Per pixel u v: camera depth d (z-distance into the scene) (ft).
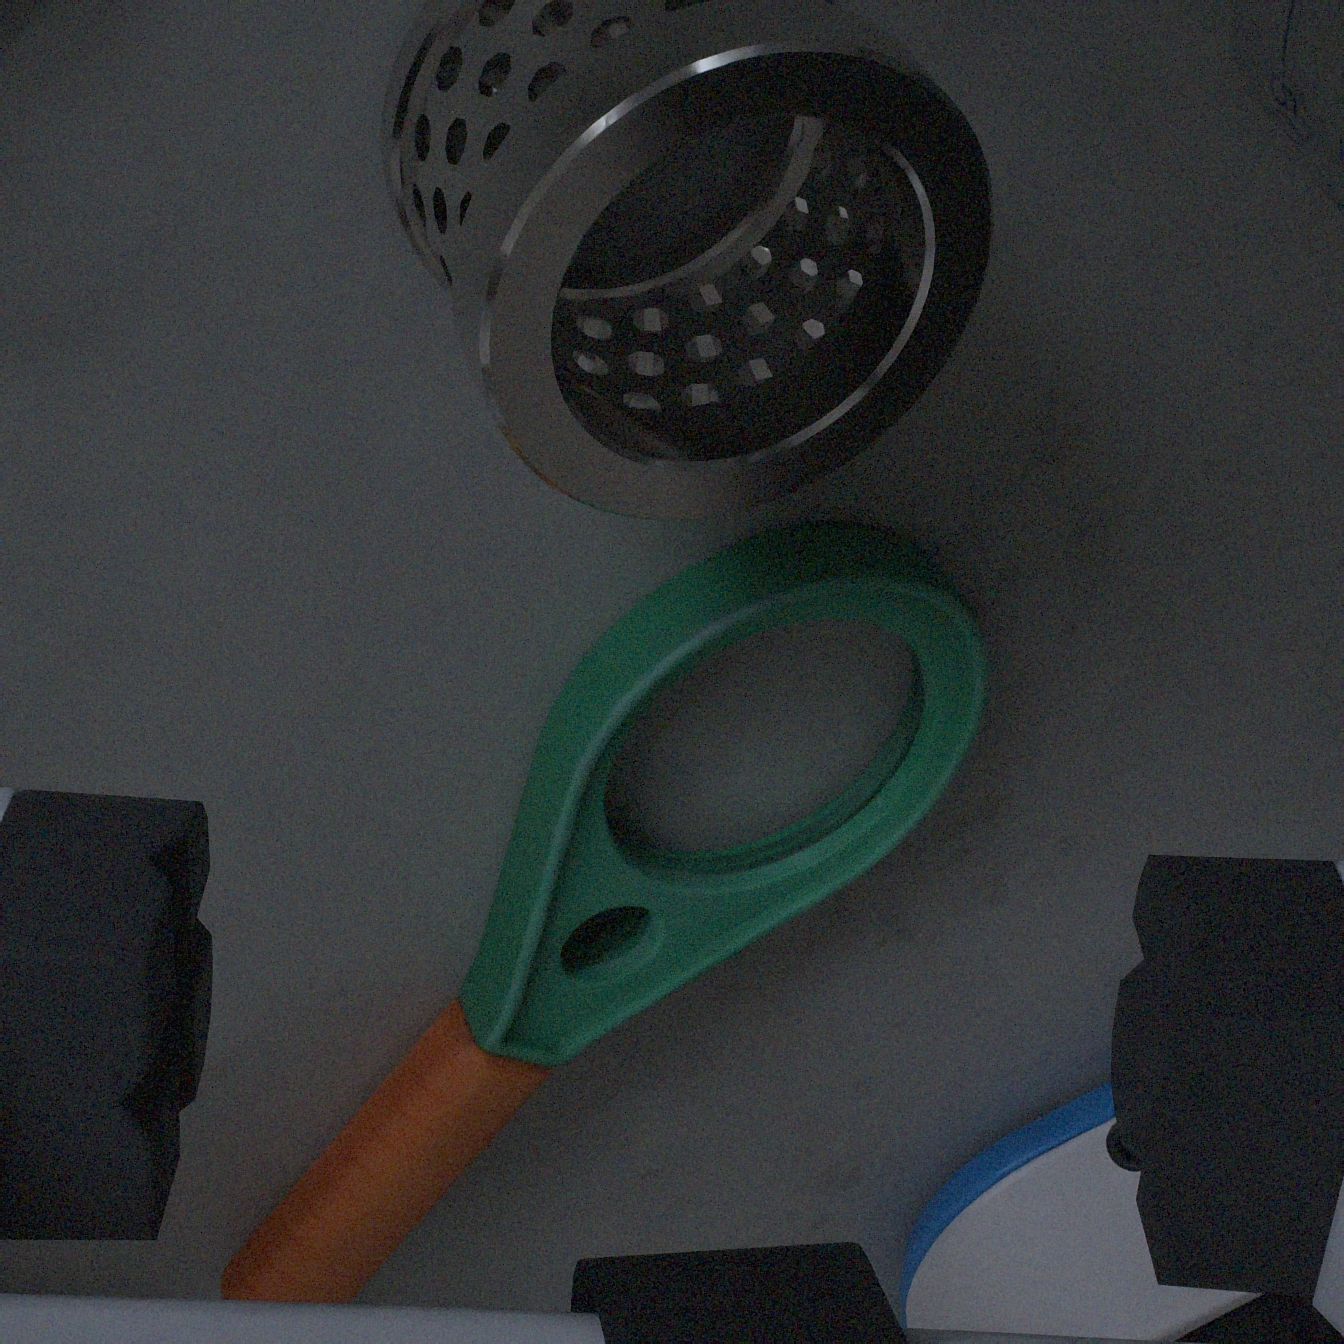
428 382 0.909
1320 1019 0.397
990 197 0.791
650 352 0.878
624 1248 1.354
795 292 0.879
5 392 0.845
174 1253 1.201
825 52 0.729
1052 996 1.351
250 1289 1.180
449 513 0.955
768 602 0.998
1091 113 0.946
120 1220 0.414
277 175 0.829
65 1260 1.172
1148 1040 0.445
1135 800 1.258
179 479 0.896
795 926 1.219
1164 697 1.209
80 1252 1.172
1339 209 1.031
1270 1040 0.399
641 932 1.137
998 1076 1.385
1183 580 1.155
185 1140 1.147
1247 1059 0.401
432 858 1.083
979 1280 1.386
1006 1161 1.393
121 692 0.952
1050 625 1.139
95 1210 0.413
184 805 0.429
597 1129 1.269
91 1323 0.282
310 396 0.893
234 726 0.986
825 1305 0.286
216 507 0.911
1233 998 0.400
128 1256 1.189
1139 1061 0.446
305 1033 1.129
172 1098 0.422
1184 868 0.433
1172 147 0.973
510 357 0.759
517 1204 1.286
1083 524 1.101
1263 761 1.278
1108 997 1.373
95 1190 0.411
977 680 1.082
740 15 0.733
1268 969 0.408
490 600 0.994
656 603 1.017
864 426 0.836
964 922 1.272
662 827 1.129
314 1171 1.169
